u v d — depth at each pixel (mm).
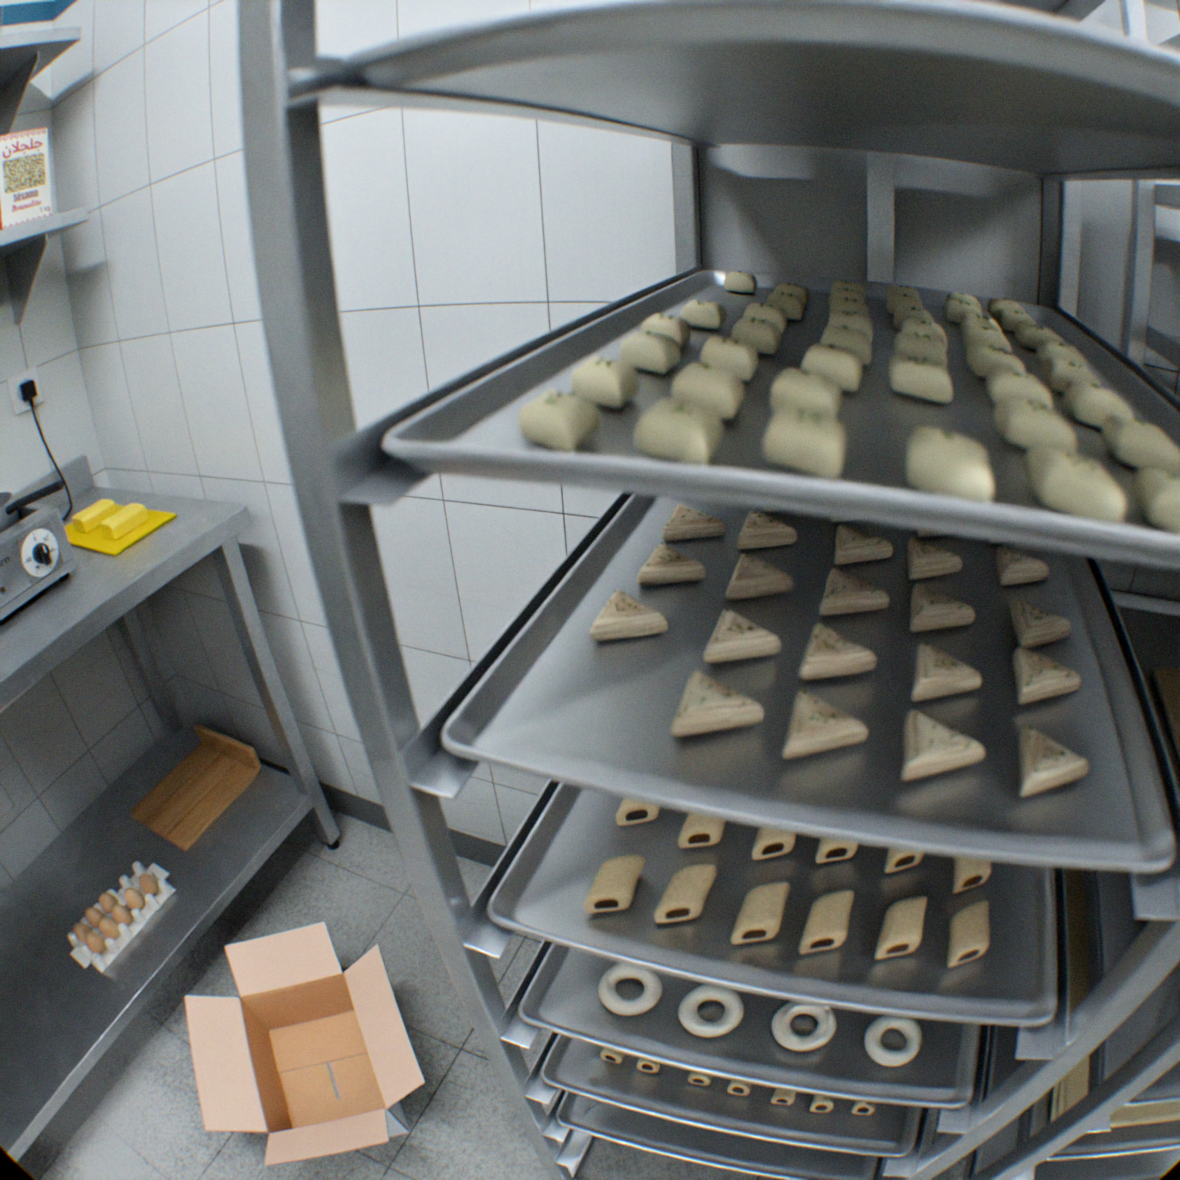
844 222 727
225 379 1174
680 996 568
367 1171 907
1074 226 589
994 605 489
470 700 411
